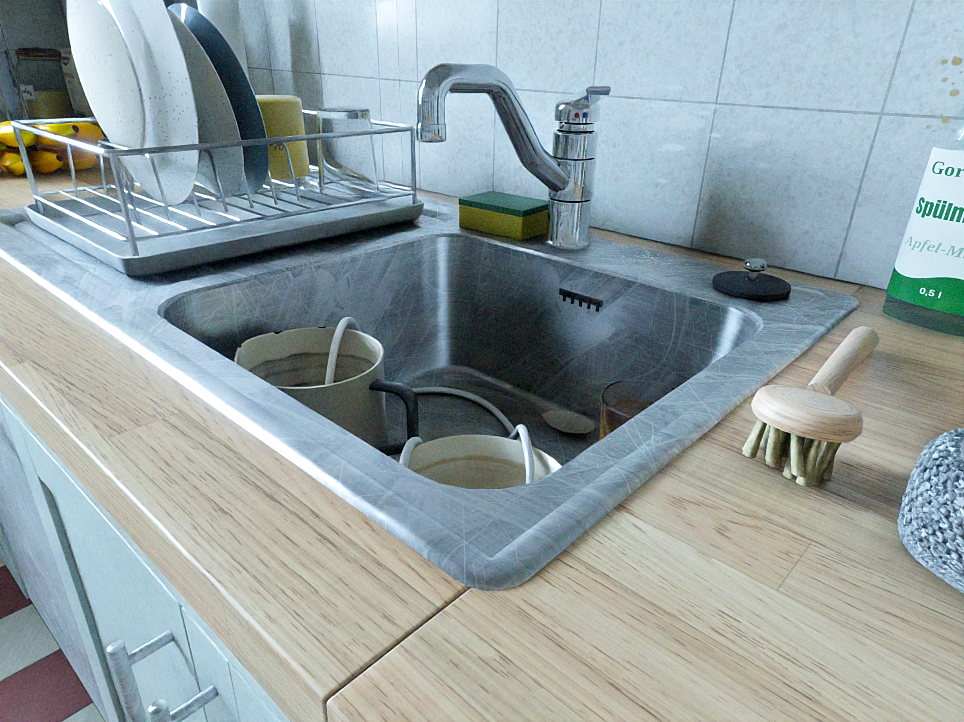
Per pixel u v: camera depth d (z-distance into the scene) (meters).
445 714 0.219
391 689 0.227
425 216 0.867
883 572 0.284
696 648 0.245
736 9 0.628
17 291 0.568
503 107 0.585
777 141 0.639
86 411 0.391
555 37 0.767
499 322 0.767
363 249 0.700
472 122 0.892
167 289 0.574
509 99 0.580
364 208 0.879
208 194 0.911
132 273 0.609
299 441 0.358
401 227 0.812
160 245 0.699
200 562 0.280
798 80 0.611
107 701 0.948
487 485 0.555
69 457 0.388
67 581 0.849
